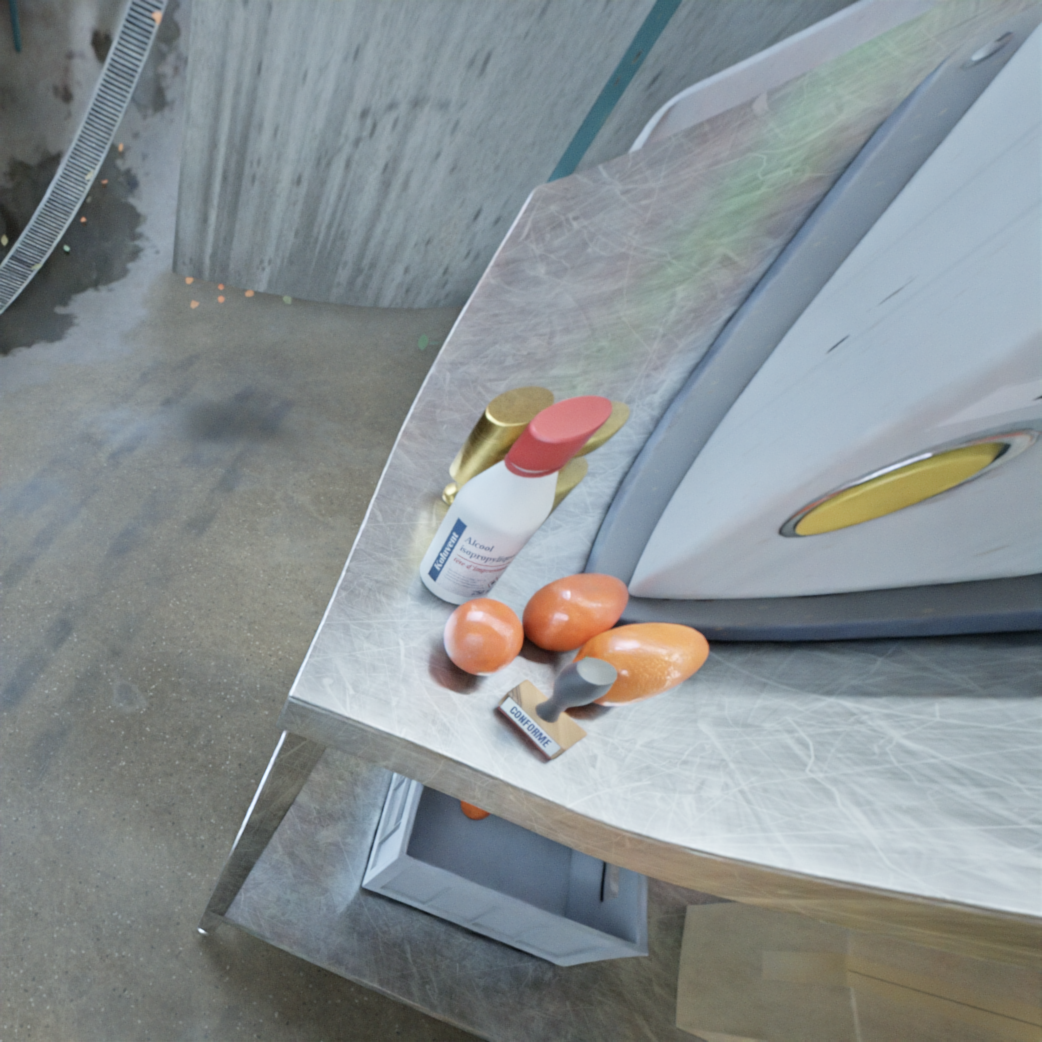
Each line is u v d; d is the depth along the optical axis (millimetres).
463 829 1103
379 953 1023
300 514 1802
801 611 423
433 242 2216
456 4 2063
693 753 393
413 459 541
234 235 2374
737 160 632
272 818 658
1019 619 413
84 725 1477
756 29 2027
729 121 650
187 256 2469
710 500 430
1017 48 588
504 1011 971
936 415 370
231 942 1235
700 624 426
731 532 402
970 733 393
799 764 388
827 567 412
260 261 2382
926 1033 861
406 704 415
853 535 401
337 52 2139
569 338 593
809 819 372
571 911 1009
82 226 2664
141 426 2027
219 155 2300
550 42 2052
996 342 368
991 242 431
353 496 1844
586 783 385
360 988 1189
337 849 1109
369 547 485
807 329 503
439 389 588
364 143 2174
